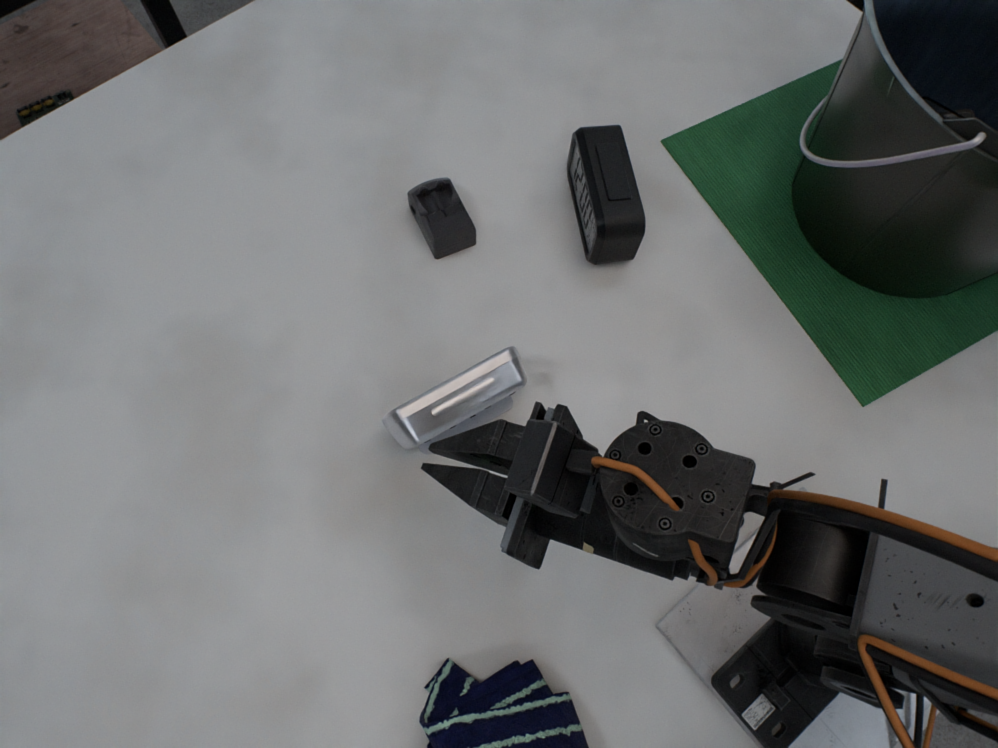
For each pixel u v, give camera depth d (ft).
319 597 1.910
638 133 2.485
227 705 1.812
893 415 2.113
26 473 2.027
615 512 1.057
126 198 2.369
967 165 1.581
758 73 2.590
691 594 1.893
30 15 4.463
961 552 0.662
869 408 2.121
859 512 0.801
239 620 1.887
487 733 1.659
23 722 1.793
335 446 2.064
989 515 2.007
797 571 1.168
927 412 2.118
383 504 2.003
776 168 2.424
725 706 1.798
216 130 2.475
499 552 1.958
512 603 1.909
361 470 2.039
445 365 2.159
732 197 2.379
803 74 2.591
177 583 1.920
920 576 1.051
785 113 2.511
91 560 1.940
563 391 2.132
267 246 2.306
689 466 1.093
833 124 1.967
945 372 2.165
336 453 2.056
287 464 2.043
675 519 1.027
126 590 1.912
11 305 2.221
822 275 2.274
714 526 1.006
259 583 1.922
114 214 2.346
